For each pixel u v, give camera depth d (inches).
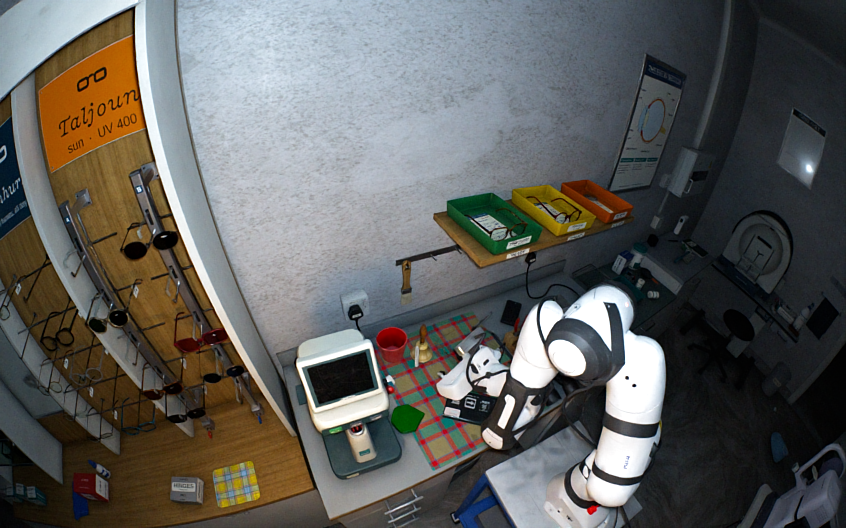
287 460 35.81
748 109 69.15
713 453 64.44
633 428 18.64
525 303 56.78
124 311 19.78
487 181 41.39
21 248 13.31
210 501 29.39
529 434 62.91
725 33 42.12
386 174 33.97
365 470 32.28
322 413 24.49
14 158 8.81
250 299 34.67
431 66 28.39
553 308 23.18
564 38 32.14
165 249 19.44
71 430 25.85
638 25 34.74
